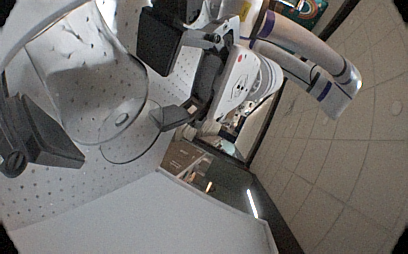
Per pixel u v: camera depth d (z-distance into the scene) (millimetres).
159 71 84
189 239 489
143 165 757
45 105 155
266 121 4698
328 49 259
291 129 2614
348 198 602
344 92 354
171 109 152
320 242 600
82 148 306
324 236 607
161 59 74
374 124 554
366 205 367
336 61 272
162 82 581
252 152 4679
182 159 2248
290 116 2979
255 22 245
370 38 510
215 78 152
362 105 767
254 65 169
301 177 1533
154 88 548
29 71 86
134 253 295
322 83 429
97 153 378
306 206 1110
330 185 919
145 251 328
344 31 1114
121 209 465
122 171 567
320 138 1464
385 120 411
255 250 522
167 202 695
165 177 961
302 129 2115
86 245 203
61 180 237
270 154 3224
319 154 1353
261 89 225
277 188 2025
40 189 152
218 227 654
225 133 16537
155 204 627
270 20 237
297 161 1838
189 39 84
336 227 546
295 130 2397
